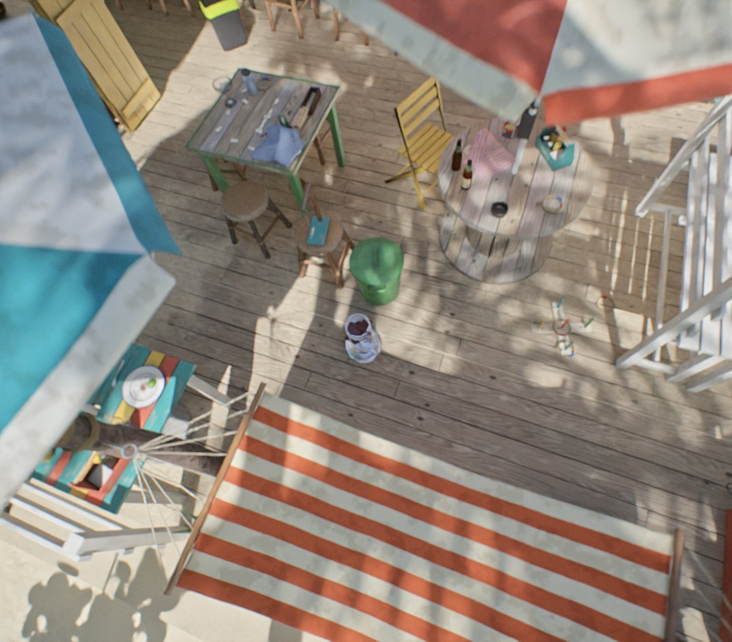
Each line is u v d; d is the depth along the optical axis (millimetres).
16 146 1119
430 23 1254
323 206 3672
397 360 3077
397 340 3137
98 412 2323
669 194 3448
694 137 2663
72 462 2227
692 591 2407
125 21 4947
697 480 2623
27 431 877
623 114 1145
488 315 3157
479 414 2882
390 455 2041
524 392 2916
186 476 2875
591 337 3031
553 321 3100
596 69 1084
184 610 2573
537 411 2860
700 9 1115
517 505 1902
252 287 3411
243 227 3651
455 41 1210
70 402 924
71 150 1149
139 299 986
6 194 1017
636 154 3628
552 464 2724
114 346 968
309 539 1895
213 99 4310
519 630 1705
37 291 925
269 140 2997
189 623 2545
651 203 3216
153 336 3309
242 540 1854
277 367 3129
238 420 2997
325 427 2054
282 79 3254
